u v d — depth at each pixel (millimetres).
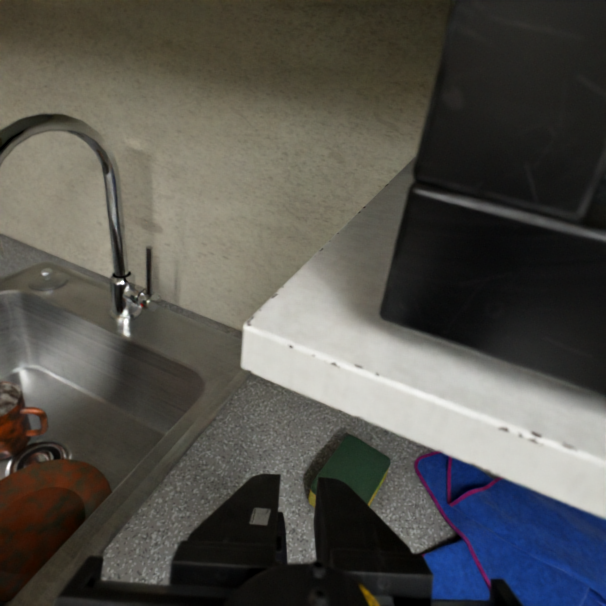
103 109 678
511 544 455
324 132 547
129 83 637
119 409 759
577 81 90
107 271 838
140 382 711
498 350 123
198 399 598
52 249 884
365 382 136
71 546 407
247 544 145
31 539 548
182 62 588
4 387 664
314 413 603
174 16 565
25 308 769
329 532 168
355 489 473
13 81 734
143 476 482
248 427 567
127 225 762
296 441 557
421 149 110
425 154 110
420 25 455
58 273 807
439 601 140
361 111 518
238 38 542
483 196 109
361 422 600
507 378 141
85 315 720
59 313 737
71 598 119
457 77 99
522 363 122
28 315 775
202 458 516
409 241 121
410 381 134
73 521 576
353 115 524
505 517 475
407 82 484
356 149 539
